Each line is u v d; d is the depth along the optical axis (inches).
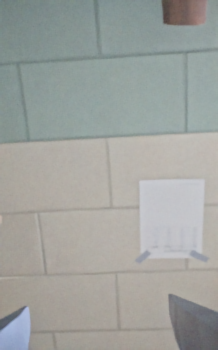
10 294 63.86
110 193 57.81
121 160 56.19
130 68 52.23
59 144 55.82
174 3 41.87
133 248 60.44
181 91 52.89
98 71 52.50
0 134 55.68
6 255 61.67
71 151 56.07
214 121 53.96
